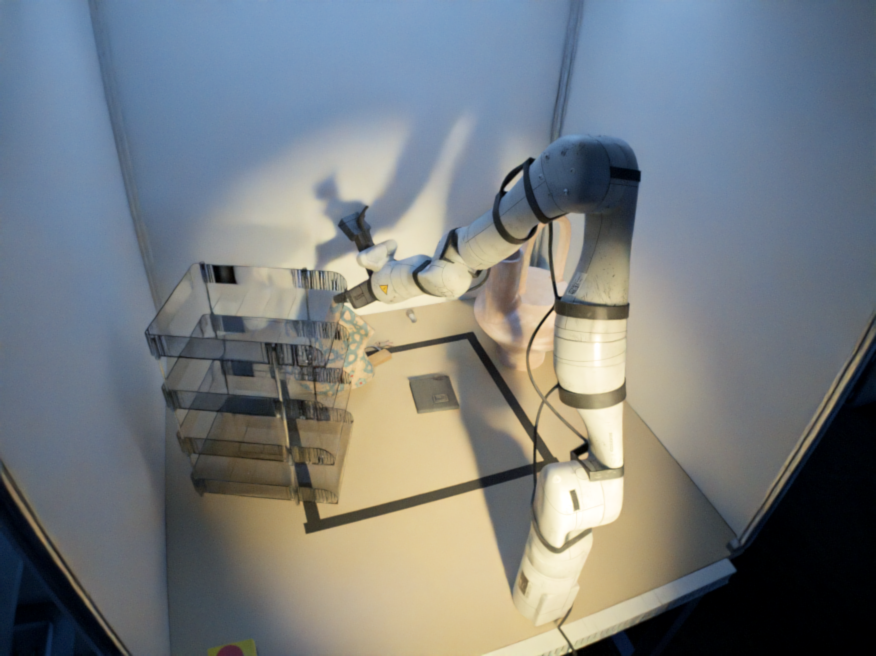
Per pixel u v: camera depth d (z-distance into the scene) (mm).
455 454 1186
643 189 1172
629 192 666
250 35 1073
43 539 423
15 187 531
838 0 694
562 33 1291
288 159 1246
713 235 1010
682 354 1138
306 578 940
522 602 896
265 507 1049
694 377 1114
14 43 549
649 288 1206
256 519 1026
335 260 1433
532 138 1427
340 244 1413
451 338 1499
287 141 1222
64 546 510
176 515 1016
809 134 787
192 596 893
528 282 1349
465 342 1489
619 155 647
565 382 716
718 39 912
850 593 1779
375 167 1329
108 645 535
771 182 870
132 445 871
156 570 854
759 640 1653
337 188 1326
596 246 705
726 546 1026
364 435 1212
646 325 1235
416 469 1148
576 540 771
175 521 1005
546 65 1325
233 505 1046
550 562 800
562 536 743
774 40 809
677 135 1051
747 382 983
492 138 1389
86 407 671
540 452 1203
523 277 1288
